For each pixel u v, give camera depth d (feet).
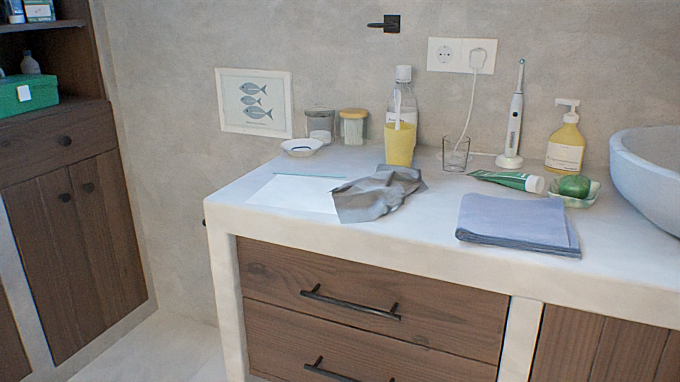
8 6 4.571
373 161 3.770
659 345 2.294
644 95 3.325
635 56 3.264
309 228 2.827
